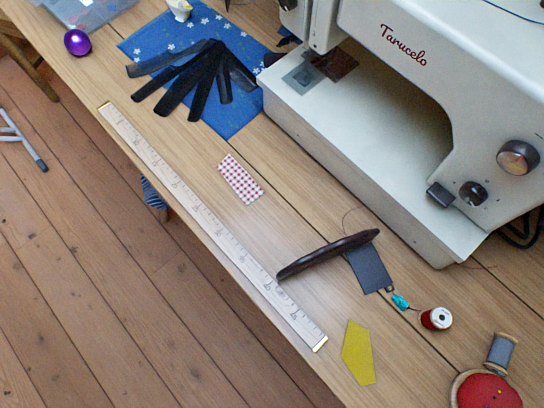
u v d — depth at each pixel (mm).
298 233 526
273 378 1132
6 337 1194
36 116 1516
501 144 335
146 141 588
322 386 1121
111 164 1425
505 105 307
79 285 1250
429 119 499
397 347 467
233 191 552
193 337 1181
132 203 1361
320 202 543
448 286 494
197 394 1119
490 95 312
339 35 433
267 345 1169
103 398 1120
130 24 685
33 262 1283
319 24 411
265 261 512
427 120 498
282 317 484
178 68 637
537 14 308
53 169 1421
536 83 282
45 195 1380
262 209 541
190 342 1176
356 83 524
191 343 1175
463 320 478
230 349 1166
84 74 642
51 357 1166
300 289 497
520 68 287
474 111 335
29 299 1236
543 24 299
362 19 366
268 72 534
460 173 401
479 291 491
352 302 489
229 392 1120
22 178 1409
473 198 393
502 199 378
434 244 454
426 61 339
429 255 481
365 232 465
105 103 608
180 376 1139
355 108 508
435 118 499
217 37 666
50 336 1190
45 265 1279
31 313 1219
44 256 1291
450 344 467
